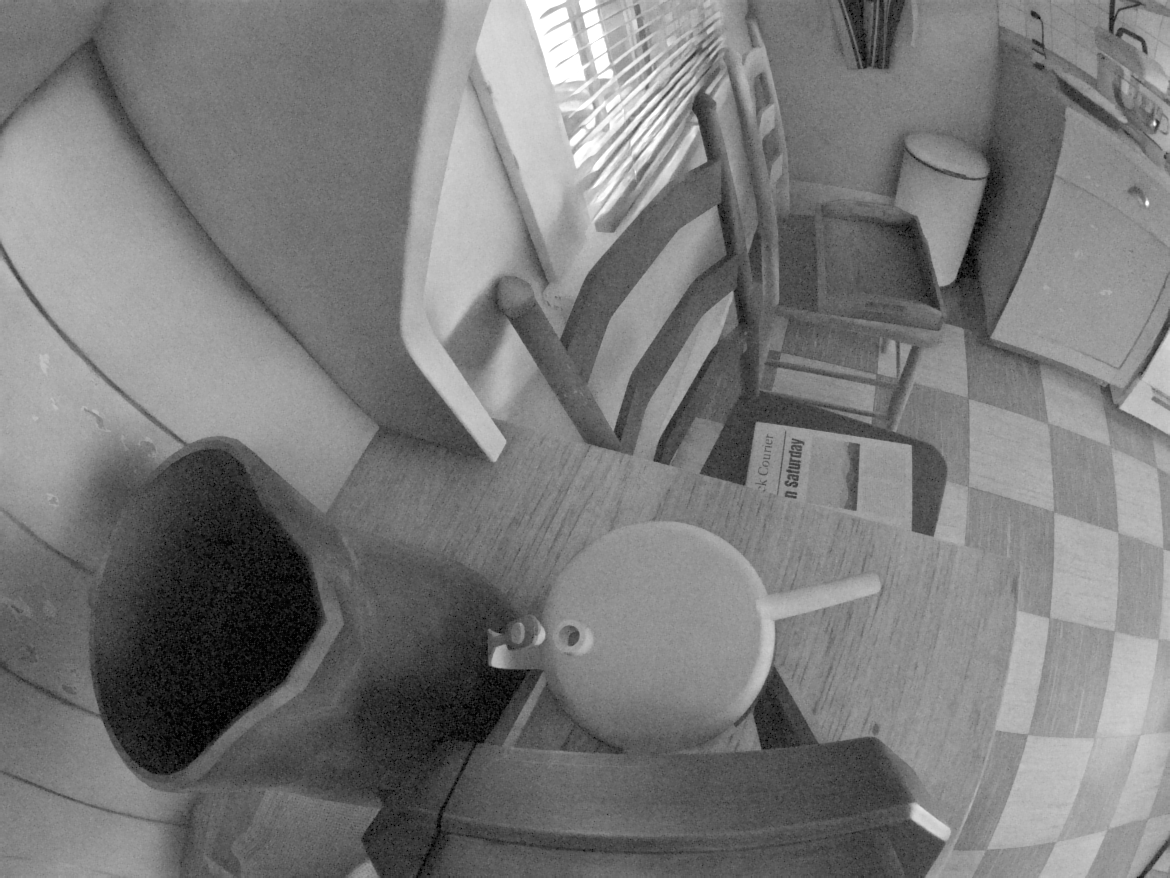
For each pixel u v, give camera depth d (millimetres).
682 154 698
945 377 1216
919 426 1162
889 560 224
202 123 119
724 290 603
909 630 202
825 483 689
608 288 423
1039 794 563
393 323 202
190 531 118
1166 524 710
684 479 278
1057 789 539
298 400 283
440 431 304
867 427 727
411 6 71
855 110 1259
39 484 126
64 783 95
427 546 292
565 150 510
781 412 781
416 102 96
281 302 234
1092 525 853
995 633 185
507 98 371
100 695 69
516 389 555
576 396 387
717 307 1398
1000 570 201
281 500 89
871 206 939
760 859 55
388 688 107
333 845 191
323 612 69
